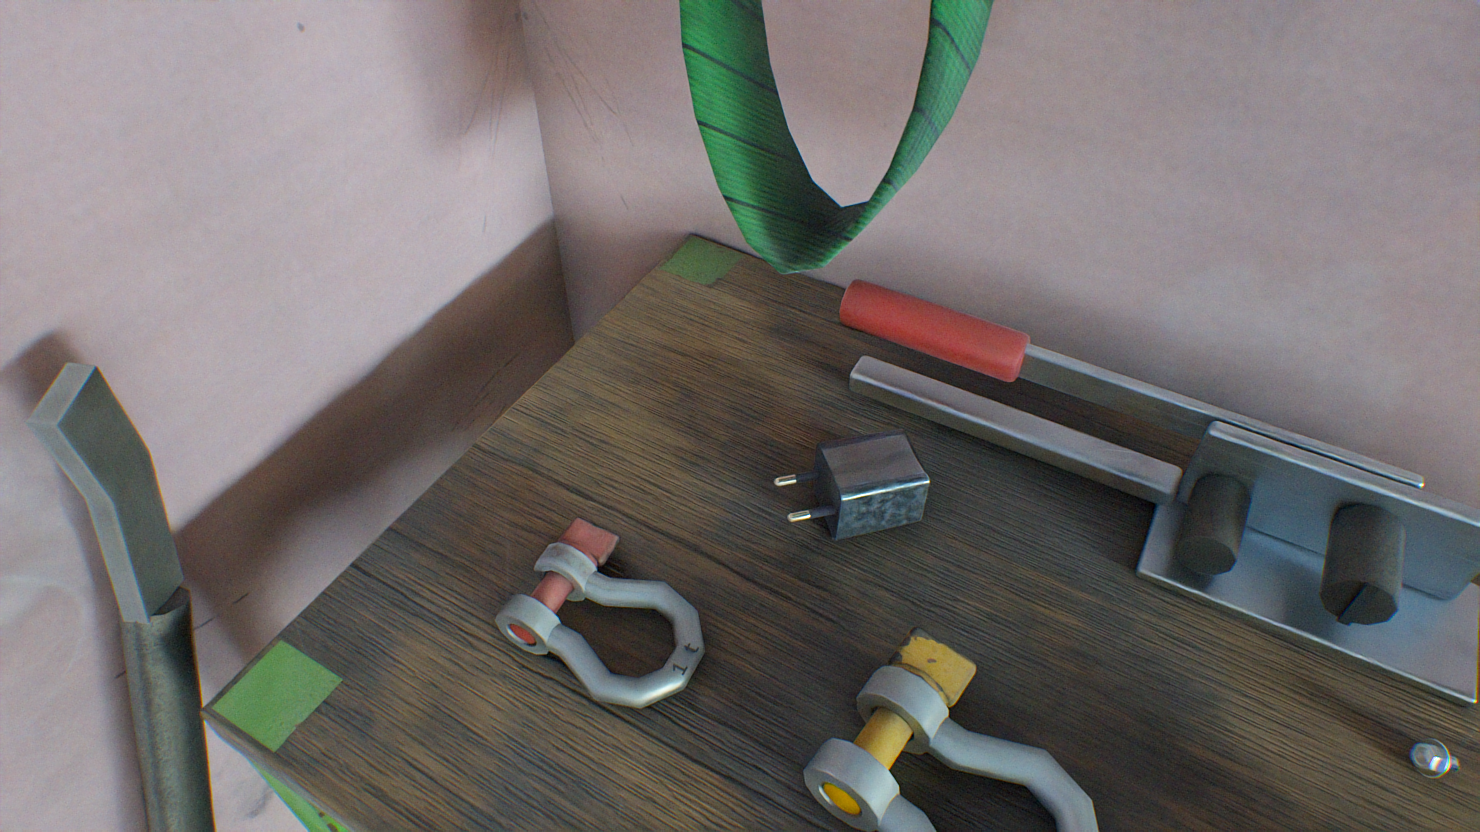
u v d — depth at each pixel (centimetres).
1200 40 34.6
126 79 34.3
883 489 38.0
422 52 45.6
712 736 34.2
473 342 57.3
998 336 40.3
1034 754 32.0
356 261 47.0
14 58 31.0
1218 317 41.1
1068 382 40.1
